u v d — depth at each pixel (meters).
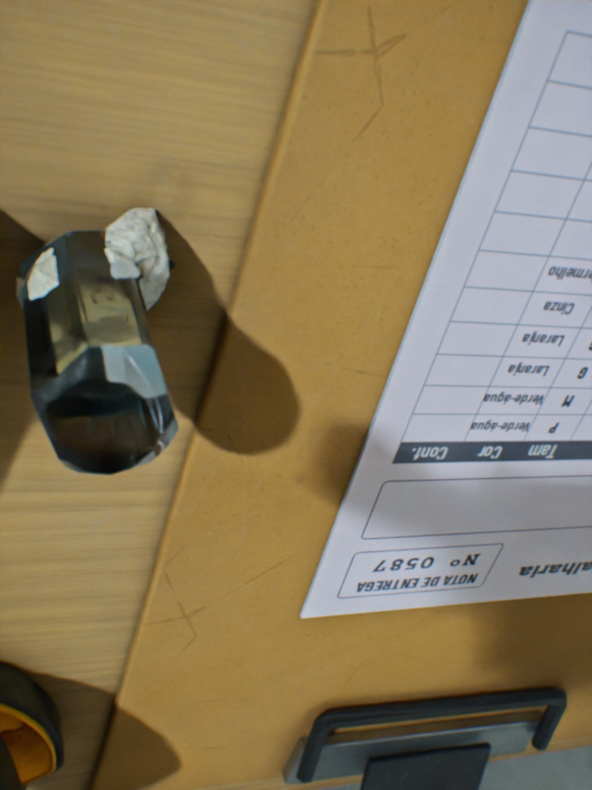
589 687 0.325
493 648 0.286
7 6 0.130
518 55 0.153
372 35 0.144
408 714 0.283
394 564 0.238
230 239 0.166
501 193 0.171
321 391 0.192
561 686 0.318
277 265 0.168
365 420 0.201
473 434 0.214
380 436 0.204
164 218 0.159
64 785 0.271
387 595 0.247
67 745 0.257
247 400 0.187
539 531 0.249
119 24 0.136
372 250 0.172
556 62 0.156
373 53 0.146
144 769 0.271
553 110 0.162
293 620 0.243
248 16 0.141
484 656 0.288
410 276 0.179
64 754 0.260
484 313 0.189
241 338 0.176
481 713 0.313
